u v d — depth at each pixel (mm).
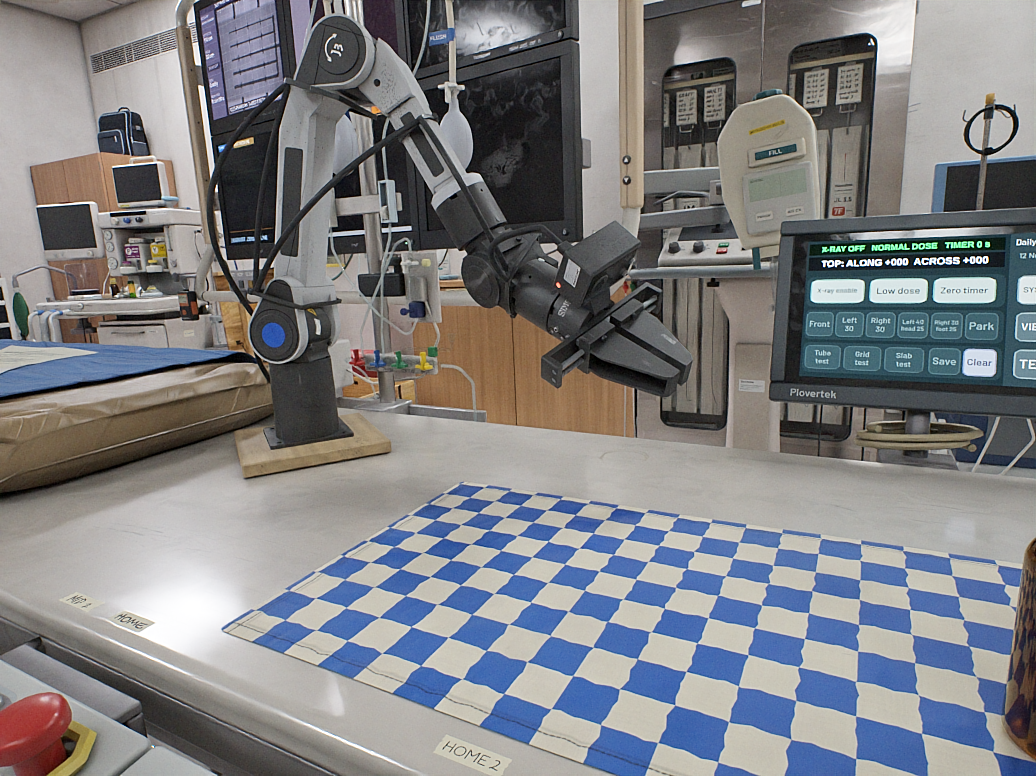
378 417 848
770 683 301
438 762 263
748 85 2283
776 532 459
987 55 2339
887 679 300
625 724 278
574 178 1213
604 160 3090
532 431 751
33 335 3666
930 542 436
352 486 590
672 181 1797
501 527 486
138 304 3530
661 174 1799
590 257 503
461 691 304
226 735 327
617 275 541
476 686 307
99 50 4690
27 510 562
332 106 629
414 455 677
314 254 663
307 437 684
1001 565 400
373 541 471
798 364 682
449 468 630
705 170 1773
